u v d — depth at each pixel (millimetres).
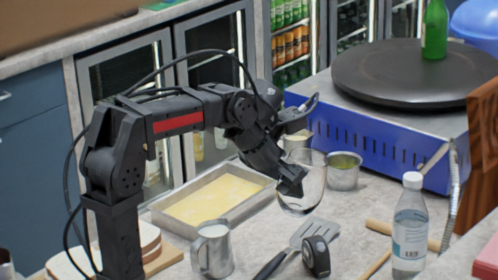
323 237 1607
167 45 3203
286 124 1463
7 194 2841
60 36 2919
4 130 2763
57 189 2997
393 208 1805
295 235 1717
